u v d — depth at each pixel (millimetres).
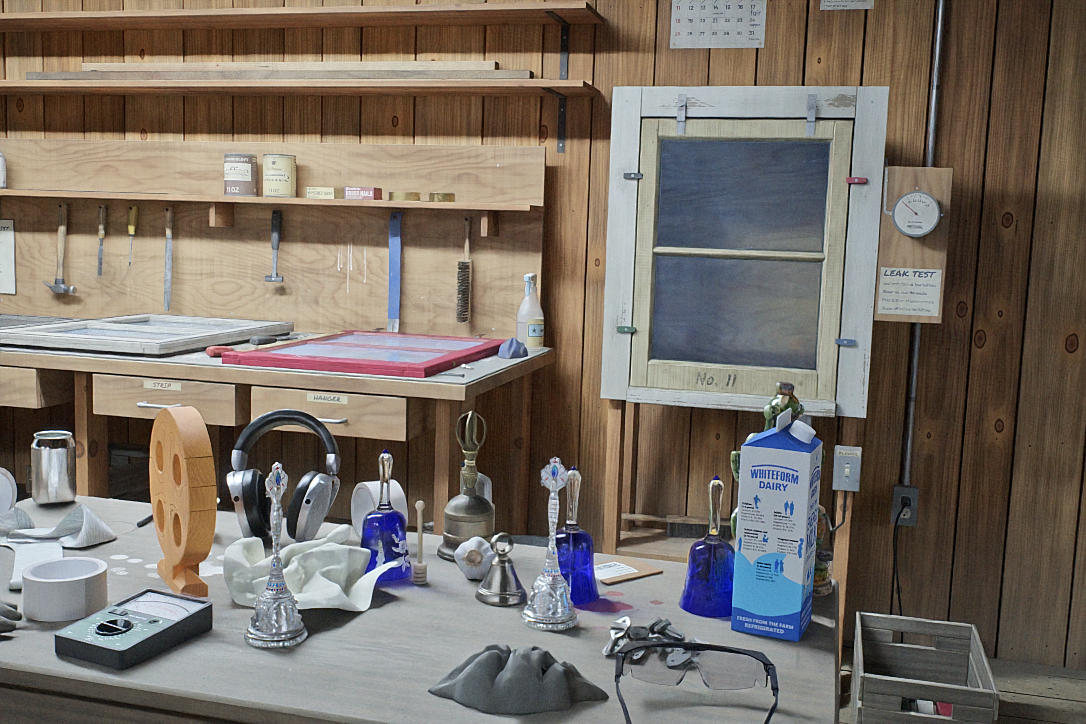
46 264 3855
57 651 1175
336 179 3534
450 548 1552
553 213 3461
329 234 3561
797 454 1262
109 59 3814
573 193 3437
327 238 3565
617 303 3040
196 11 3444
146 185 3717
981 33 3083
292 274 3611
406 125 3557
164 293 3696
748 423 3372
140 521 1665
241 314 3676
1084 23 3013
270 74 3607
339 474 3756
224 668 1154
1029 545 3198
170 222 3668
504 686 1072
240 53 3682
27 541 1547
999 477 3199
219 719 1163
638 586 1466
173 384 2807
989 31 3078
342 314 3580
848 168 2842
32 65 3897
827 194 2870
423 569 1444
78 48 3841
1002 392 3172
